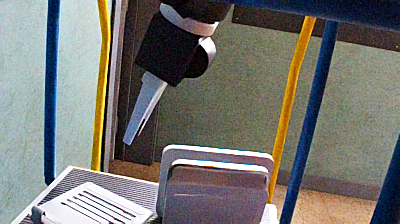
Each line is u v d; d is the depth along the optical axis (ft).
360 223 7.322
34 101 2.898
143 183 2.769
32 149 2.988
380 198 1.050
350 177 8.255
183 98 8.205
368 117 7.829
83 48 3.692
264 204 2.190
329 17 0.915
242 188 2.130
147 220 2.336
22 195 2.927
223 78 7.974
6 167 2.631
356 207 7.934
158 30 1.393
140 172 8.106
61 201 2.162
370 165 8.121
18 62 2.573
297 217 7.255
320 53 2.175
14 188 2.786
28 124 2.861
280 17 7.470
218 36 7.739
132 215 2.162
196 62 1.464
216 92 8.078
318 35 7.477
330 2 0.887
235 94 8.041
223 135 8.334
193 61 1.466
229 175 2.218
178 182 2.087
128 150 8.410
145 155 8.393
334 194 8.388
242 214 2.213
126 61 7.835
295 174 2.387
